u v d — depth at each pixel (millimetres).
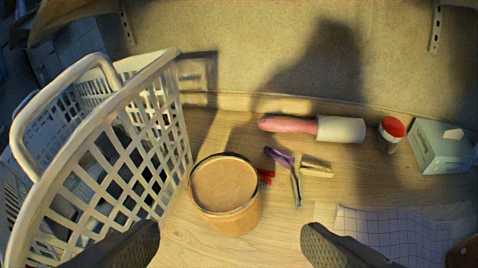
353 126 294
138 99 173
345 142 315
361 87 313
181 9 323
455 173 176
